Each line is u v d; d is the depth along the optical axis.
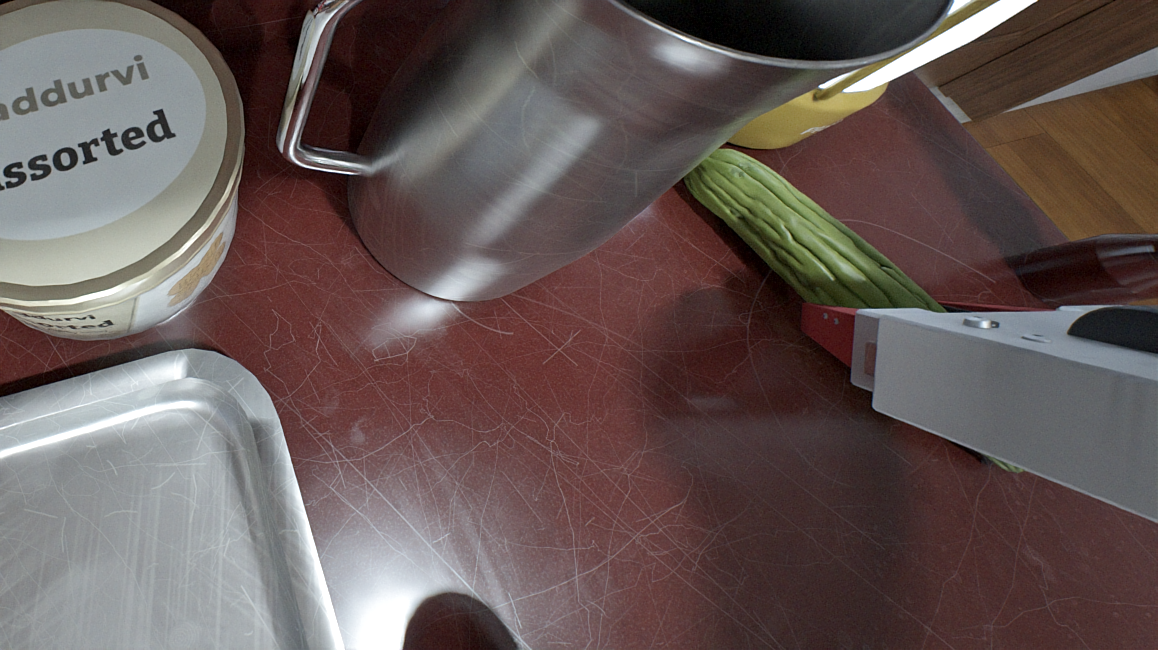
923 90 0.347
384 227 0.266
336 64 0.350
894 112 0.340
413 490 0.251
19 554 0.239
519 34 0.156
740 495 0.252
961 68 1.299
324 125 0.332
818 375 0.274
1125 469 0.154
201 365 0.250
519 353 0.277
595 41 0.136
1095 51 1.163
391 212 0.252
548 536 0.244
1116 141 1.341
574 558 0.241
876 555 0.243
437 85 0.198
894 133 0.333
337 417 0.264
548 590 0.236
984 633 0.231
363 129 0.331
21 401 0.243
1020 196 0.317
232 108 0.234
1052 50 1.217
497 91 0.172
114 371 0.249
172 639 0.227
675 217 0.309
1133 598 0.237
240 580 0.236
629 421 0.264
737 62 0.120
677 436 0.262
